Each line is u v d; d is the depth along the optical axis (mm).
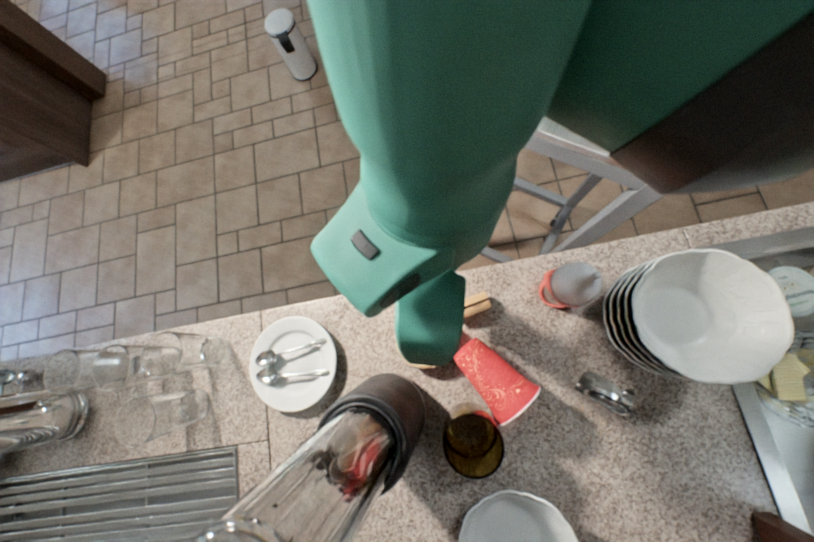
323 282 1464
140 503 494
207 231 1621
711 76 85
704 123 91
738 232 410
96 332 1610
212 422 475
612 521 372
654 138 105
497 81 71
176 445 477
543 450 398
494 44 64
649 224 1281
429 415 427
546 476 392
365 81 77
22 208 1864
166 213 1685
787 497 348
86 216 1772
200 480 486
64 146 1736
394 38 64
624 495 375
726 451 367
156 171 1756
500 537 381
